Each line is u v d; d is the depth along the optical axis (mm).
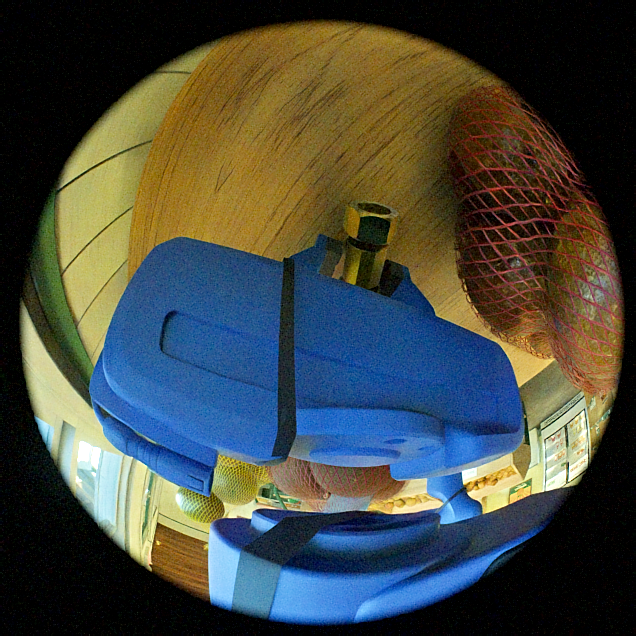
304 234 155
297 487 172
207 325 72
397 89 72
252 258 92
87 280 162
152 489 1488
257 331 74
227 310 74
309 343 77
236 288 81
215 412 55
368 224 103
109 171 101
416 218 136
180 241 85
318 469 149
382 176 120
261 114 94
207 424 52
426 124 87
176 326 67
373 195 130
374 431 53
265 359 72
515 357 215
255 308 78
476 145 57
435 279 166
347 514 64
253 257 93
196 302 72
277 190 134
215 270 82
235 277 83
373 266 120
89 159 56
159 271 73
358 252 117
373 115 91
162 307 66
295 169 123
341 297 94
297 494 188
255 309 78
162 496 3090
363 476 141
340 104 88
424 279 167
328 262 133
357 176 123
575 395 1918
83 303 167
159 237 161
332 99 85
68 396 107
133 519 503
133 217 144
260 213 146
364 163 116
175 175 122
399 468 90
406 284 133
